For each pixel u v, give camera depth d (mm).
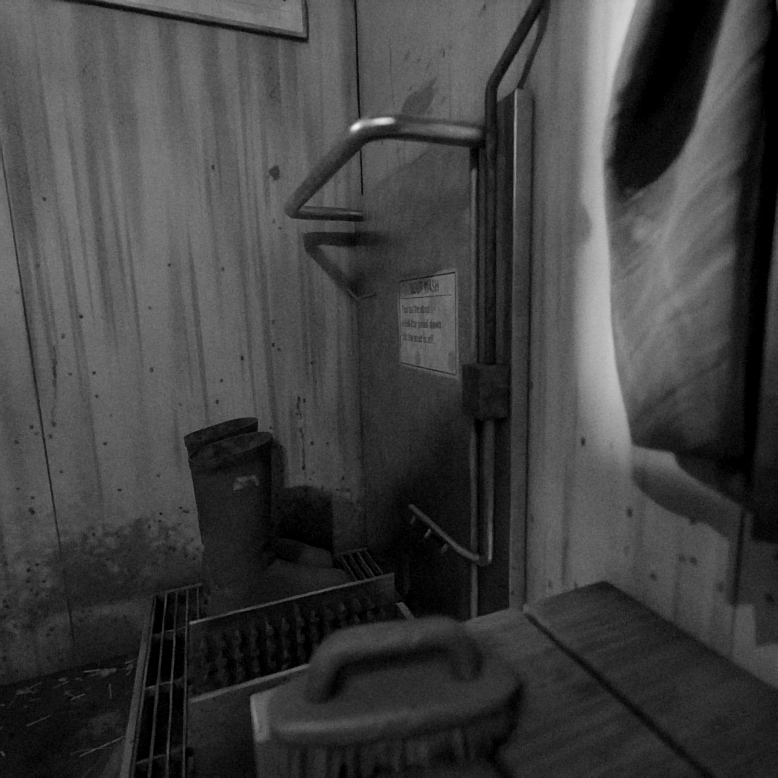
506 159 612
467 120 741
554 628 473
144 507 1109
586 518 579
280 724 318
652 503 491
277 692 341
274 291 1150
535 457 659
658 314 376
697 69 382
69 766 857
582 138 535
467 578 802
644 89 392
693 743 346
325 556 1112
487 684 343
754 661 410
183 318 1085
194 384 1113
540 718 371
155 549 1131
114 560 1101
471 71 720
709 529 437
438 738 340
